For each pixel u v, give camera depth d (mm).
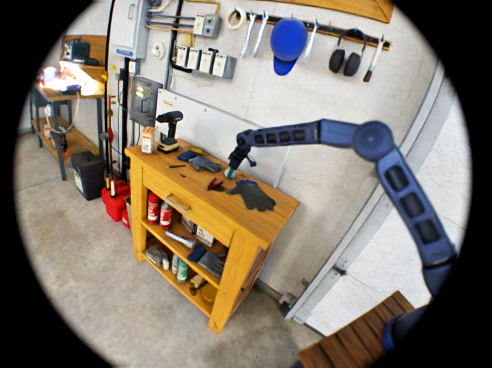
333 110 919
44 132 2226
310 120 988
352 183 965
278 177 1123
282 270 1353
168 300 1263
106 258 1384
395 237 870
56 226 1458
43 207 1562
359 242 969
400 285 907
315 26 800
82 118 2417
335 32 796
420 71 689
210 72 1112
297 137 723
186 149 1234
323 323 1230
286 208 944
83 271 1240
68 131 2424
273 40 864
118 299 1167
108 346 912
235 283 902
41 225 1406
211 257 1100
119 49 1473
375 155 535
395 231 864
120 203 1645
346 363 452
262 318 1316
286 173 1137
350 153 933
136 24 1298
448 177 693
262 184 1090
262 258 1155
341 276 1052
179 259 1239
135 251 1416
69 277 1166
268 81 1042
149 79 1492
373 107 827
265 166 1099
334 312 1162
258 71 1054
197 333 1133
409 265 862
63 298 1032
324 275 1086
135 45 1360
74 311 998
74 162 1700
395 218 850
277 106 1056
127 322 1068
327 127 634
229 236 835
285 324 1310
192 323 1177
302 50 888
